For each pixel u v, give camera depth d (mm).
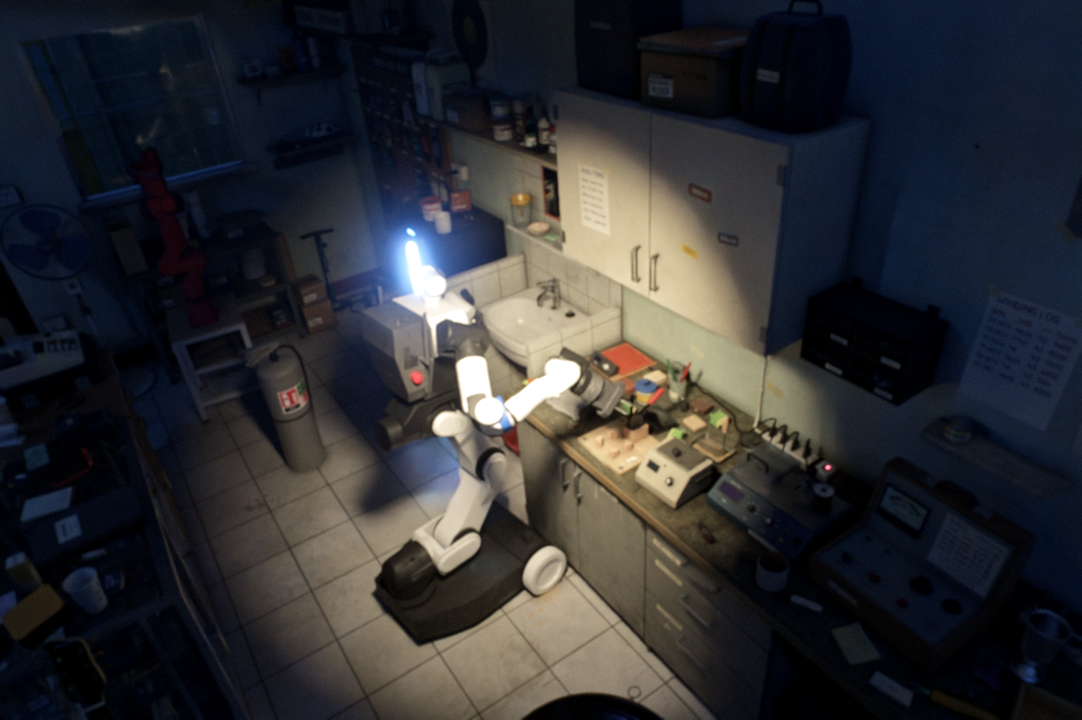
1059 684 1643
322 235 5190
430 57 3587
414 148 4074
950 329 1798
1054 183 1488
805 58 1605
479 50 3174
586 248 2481
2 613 1943
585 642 2756
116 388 2868
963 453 1789
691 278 2080
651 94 1996
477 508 2836
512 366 3772
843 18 1618
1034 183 1519
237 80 4448
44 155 4065
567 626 2823
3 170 3991
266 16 4386
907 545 1869
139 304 4258
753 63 1718
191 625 2028
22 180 4058
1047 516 1766
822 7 1624
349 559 3210
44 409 2783
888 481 1886
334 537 3331
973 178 1618
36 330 4420
